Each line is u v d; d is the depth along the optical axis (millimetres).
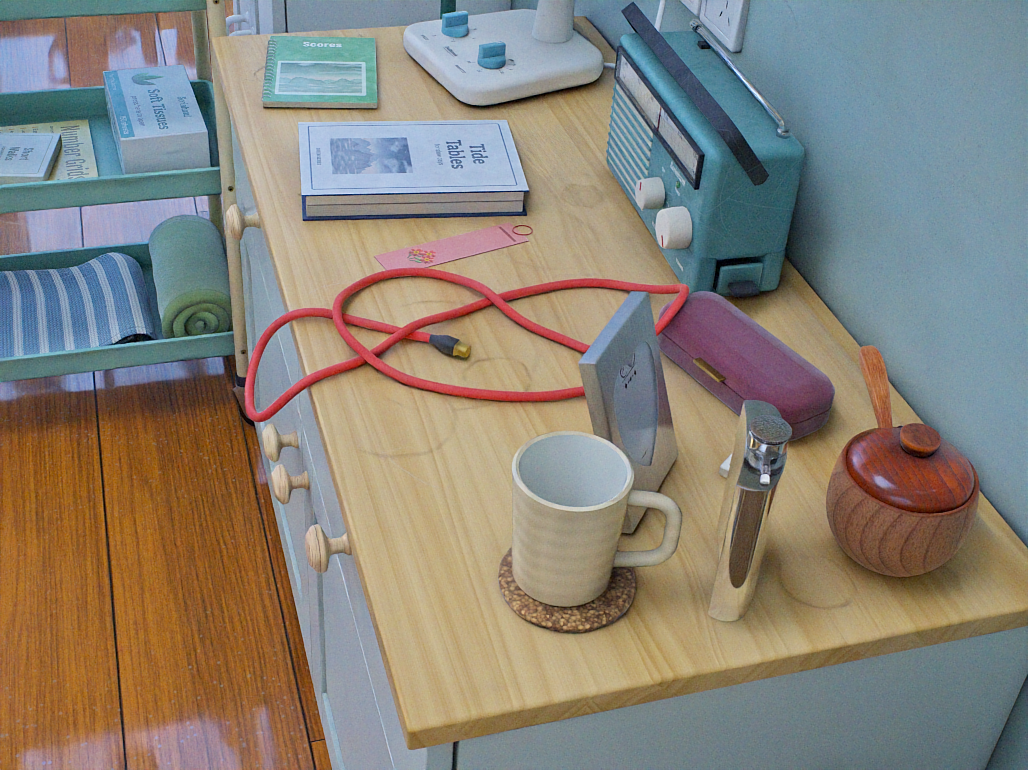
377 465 970
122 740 1512
